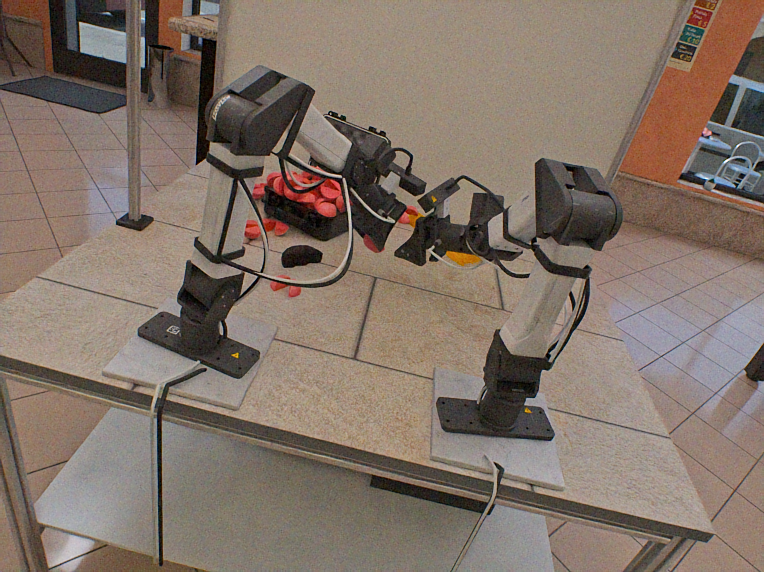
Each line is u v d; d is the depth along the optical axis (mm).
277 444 797
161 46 4203
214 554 1085
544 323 755
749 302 3617
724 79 3918
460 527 1280
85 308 887
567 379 1035
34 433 1477
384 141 967
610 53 1365
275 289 1063
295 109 713
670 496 821
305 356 914
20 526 1003
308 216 1273
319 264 1200
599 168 1518
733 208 4372
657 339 2831
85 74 4510
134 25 948
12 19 4307
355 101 1503
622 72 1385
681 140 4178
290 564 1105
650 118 4126
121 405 793
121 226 1143
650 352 2692
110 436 1271
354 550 1166
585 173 728
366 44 1424
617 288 3290
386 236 1109
